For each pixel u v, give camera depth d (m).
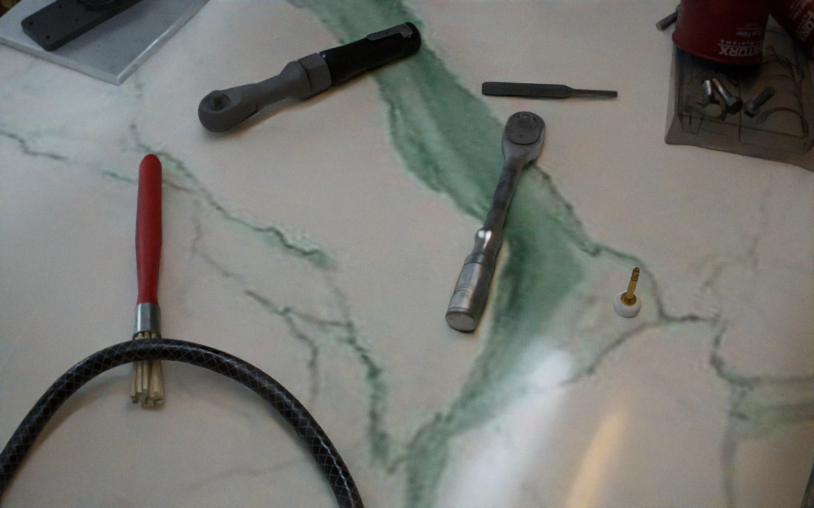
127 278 0.859
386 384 0.792
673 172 0.948
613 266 0.872
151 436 0.757
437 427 0.767
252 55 1.057
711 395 0.785
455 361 0.807
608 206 0.918
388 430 0.765
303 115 0.995
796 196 0.930
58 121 0.991
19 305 0.838
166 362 0.803
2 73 1.043
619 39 1.081
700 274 0.867
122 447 0.750
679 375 0.798
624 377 0.797
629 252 0.882
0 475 0.711
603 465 0.745
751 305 0.844
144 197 0.890
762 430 0.763
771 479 0.734
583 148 0.967
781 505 0.719
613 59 1.058
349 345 0.816
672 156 0.962
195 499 0.723
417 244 0.887
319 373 0.798
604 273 0.867
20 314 0.831
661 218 0.909
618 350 0.814
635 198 0.925
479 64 1.048
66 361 0.801
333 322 0.831
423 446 0.756
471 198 0.923
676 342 0.819
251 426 0.766
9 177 0.939
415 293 0.851
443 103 1.007
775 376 0.796
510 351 0.814
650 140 0.976
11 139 0.974
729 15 0.969
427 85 1.025
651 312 0.840
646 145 0.972
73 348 0.810
